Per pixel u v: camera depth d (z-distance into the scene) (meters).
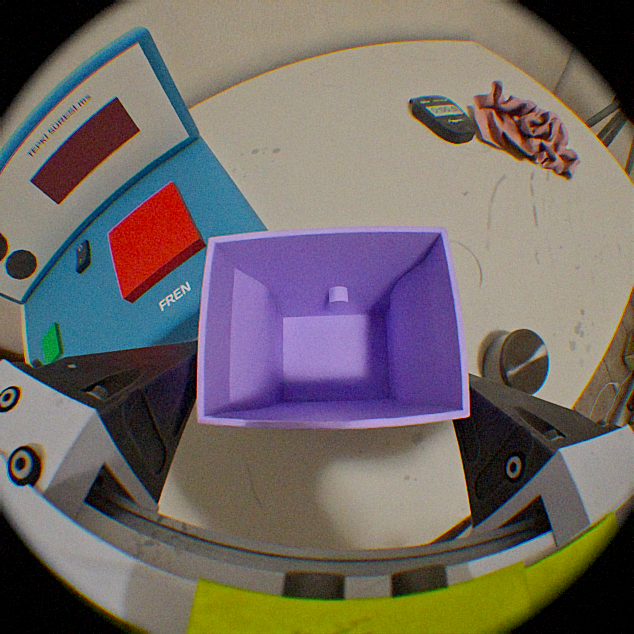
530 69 0.462
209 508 0.166
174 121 0.162
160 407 0.060
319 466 0.170
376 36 0.295
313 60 0.290
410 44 0.304
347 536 0.155
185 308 0.157
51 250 0.167
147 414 0.055
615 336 0.810
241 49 0.241
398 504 0.158
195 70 0.237
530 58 0.404
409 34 0.302
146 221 0.165
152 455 0.056
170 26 0.153
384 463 0.167
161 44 0.171
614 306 0.172
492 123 0.231
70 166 0.126
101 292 0.166
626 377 0.745
